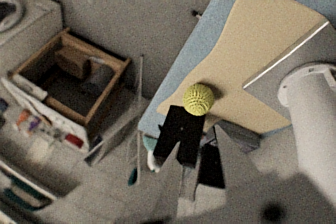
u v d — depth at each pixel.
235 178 0.067
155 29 1.286
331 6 0.160
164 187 0.092
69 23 1.473
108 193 1.308
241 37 0.244
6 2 0.982
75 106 1.635
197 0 1.021
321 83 0.195
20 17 0.992
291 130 0.480
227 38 0.252
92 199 1.217
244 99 0.346
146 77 1.771
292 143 0.449
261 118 0.378
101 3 1.219
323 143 0.148
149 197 0.085
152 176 1.560
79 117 1.095
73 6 1.302
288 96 0.250
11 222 0.726
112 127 1.688
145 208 0.076
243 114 0.385
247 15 0.215
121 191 1.362
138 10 1.193
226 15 0.226
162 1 1.092
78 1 1.250
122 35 1.422
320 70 0.207
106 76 1.490
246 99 0.344
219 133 0.130
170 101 0.429
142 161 1.611
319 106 0.178
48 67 1.555
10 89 0.925
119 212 1.242
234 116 0.401
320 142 0.152
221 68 0.301
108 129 1.657
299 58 0.217
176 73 0.347
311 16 0.180
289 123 0.361
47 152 1.262
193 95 0.312
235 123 0.424
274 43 0.232
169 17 1.174
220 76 0.316
